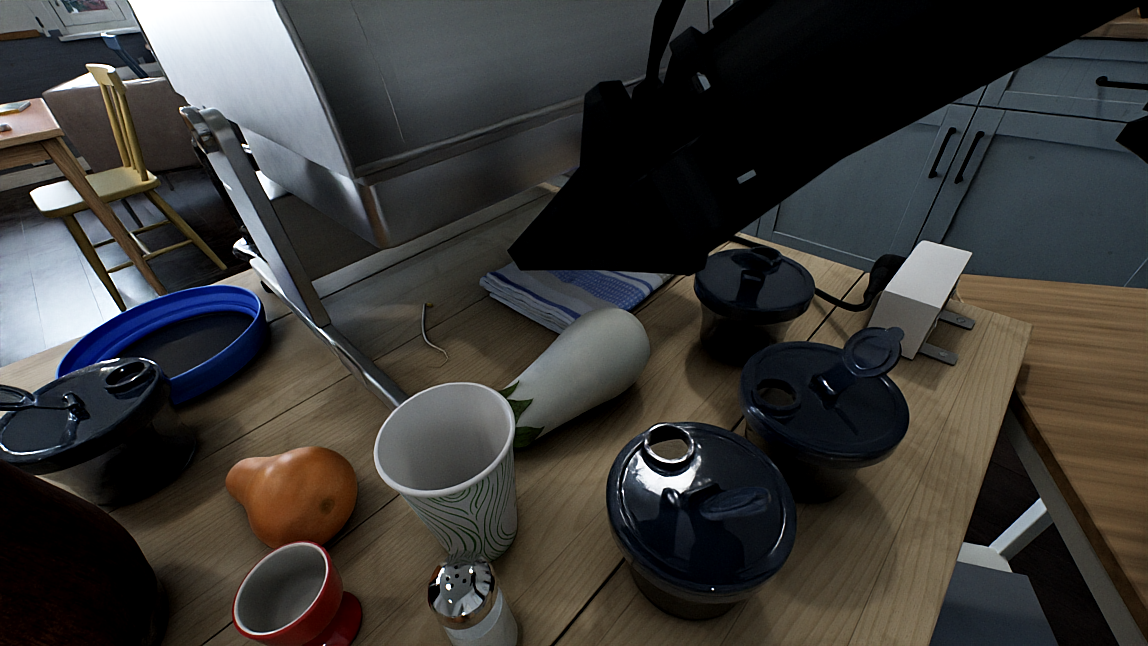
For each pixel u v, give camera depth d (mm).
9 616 210
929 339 460
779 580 297
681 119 129
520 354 479
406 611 296
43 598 221
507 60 301
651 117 136
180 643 289
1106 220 1227
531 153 427
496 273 557
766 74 128
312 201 428
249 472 332
